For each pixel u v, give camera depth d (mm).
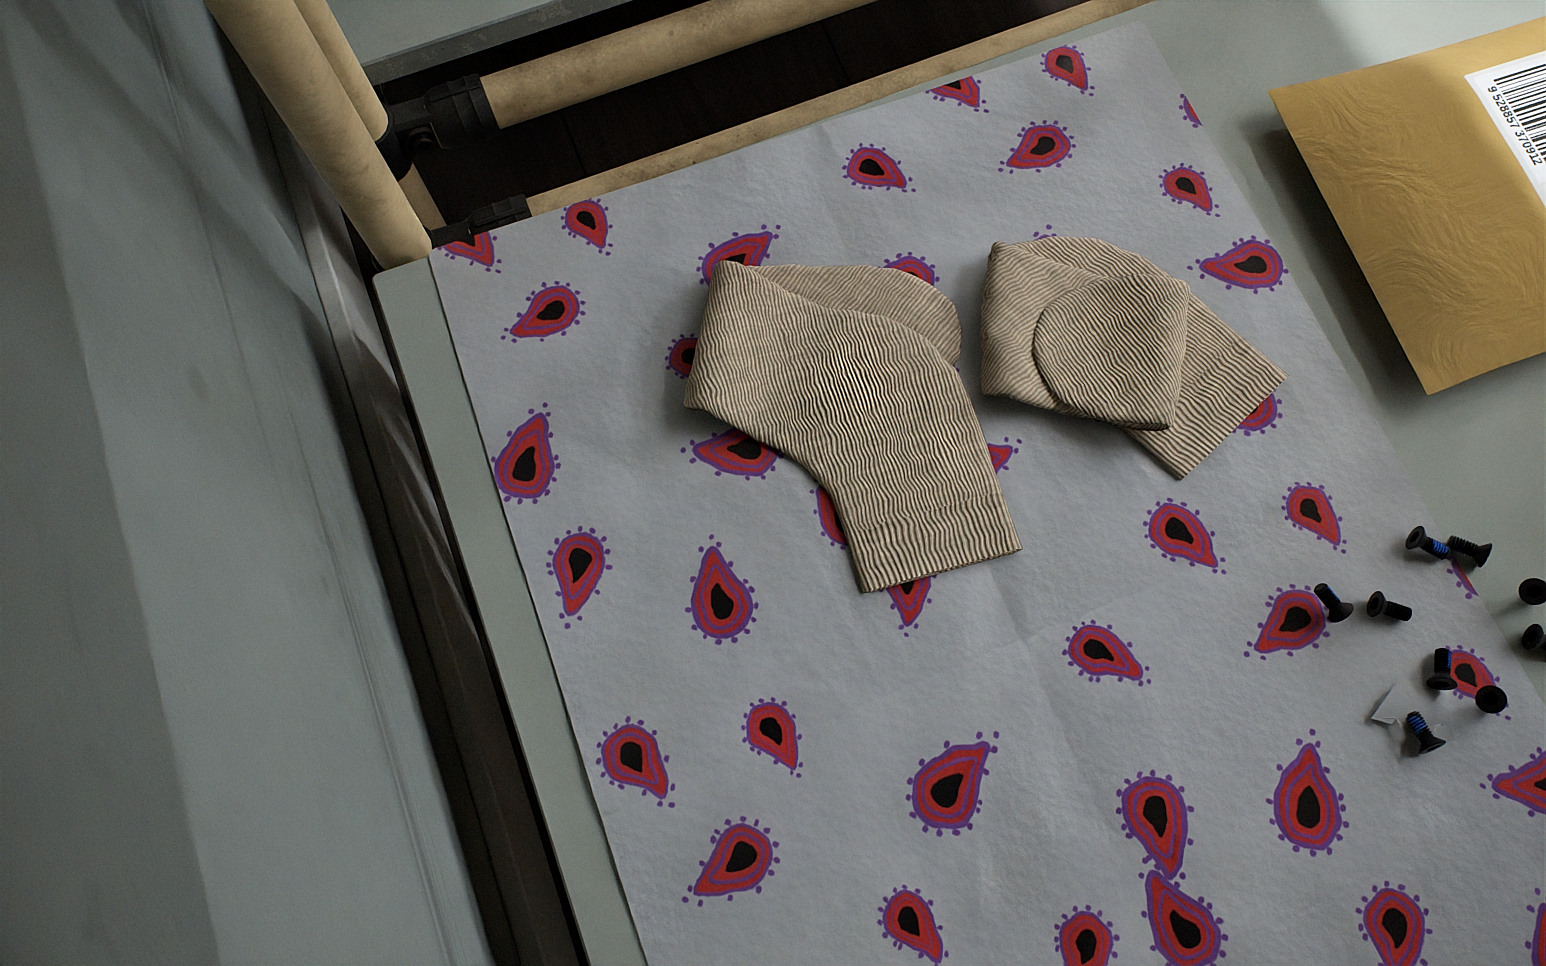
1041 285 592
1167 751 531
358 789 451
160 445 388
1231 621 548
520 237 618
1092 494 569
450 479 579
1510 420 577
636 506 571
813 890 517
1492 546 558
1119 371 574
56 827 257
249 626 405
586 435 584
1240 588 553
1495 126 594
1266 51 645
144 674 320
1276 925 508
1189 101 636
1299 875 514
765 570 561
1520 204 581
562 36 851
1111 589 555
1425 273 579
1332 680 540
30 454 305
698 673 546
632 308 604
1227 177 620
